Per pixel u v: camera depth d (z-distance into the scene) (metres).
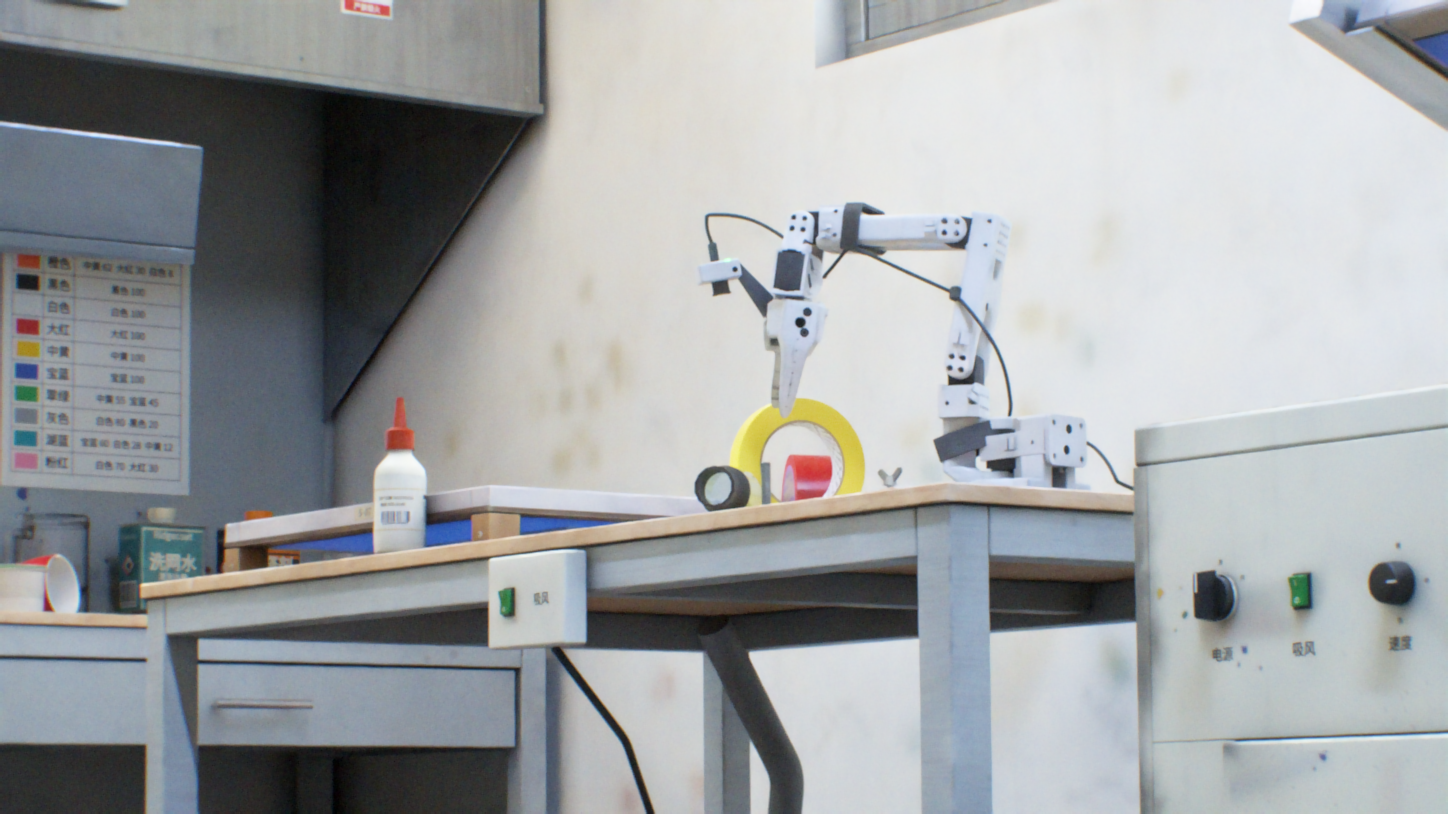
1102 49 4.226
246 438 5.458
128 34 4.737
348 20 4.943
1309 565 2.529
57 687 4.558
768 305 3.169
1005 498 2.798
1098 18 4.235
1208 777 2.596
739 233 4.765
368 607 3.432
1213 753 2.593
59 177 1.399
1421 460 2.452
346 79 4.919
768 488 3.164
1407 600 2.452
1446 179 3.793
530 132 5.174
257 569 3.759
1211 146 4.074
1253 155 4.020
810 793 4.580
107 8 4.722
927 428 4.438
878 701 4.483
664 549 3.059
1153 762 2.641
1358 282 3.884
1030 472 3.046
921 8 4.586
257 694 4.729
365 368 5.496
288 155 5.547
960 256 4.407
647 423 4.906
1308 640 2.526
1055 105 4.286
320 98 5.590
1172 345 4.105
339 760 5.492
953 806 2.747
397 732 4.853
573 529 3.163
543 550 3.201
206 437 5.417
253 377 5.475
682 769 4.798
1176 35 4.129
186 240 1.434
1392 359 3.839
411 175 5.377
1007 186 4.346
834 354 4.592
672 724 4.822
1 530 5.203
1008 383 3.072
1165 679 2.636
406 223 5.380
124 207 1.417
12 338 5.239
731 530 2.987
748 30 4.775
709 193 4.823
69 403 5.284
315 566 3.505
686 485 4.827
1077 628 4.204
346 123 5.534
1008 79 4.356
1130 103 4.183
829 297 4.606
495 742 4.945
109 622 4.600
